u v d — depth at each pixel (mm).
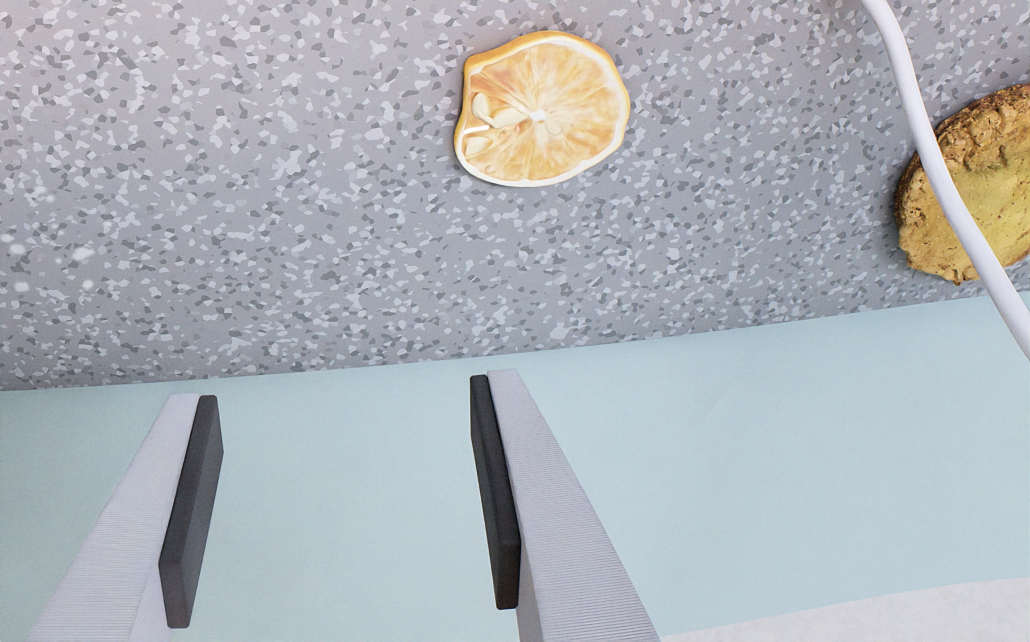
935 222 276
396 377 360
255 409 364
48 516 352
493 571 99
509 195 303
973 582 252
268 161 304
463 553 311
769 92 268
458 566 308
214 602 319
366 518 327
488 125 285
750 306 323
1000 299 207
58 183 317
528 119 281
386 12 268
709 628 271
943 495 273
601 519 306
